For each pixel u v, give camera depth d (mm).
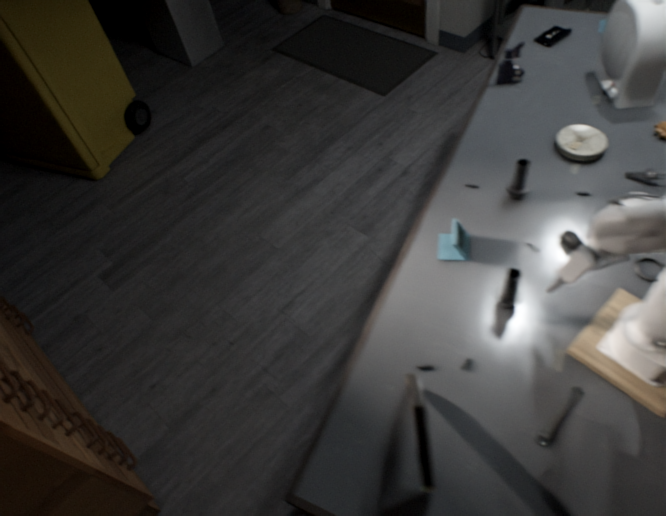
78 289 2497
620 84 1455
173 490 1842
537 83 1626
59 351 2287
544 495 908
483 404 1026
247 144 3005
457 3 3047
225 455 1895
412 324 1159
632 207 763
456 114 2904
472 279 1210
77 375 2197
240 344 2177
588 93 1563
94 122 2882
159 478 1875
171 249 2573
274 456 1868
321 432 1037
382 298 1212
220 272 2437
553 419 988
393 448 998
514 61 1715
